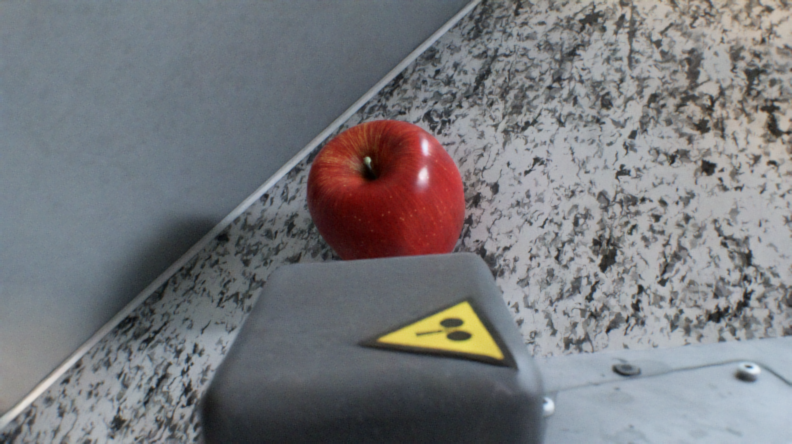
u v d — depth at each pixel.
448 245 0.269
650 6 0.355
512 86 0.350
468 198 0.310
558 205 0.290
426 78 0.378
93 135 0.276
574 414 0.076
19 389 0.315
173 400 0.291
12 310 0.291
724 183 0.270
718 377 0.082
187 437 0.276
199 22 0.285
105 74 0.266
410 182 0.242
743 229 0.254
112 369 0.314
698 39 0.327
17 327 0.297
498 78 0.357
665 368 0.085
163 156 0.307
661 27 0.342
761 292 0.236
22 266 0.283
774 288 0.235
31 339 0.306
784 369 0.083
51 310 0.306
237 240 0.343
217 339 0.305
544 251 0.278
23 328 0.299
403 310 0.063
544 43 0.364
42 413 0.311
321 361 0.053
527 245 0.282
